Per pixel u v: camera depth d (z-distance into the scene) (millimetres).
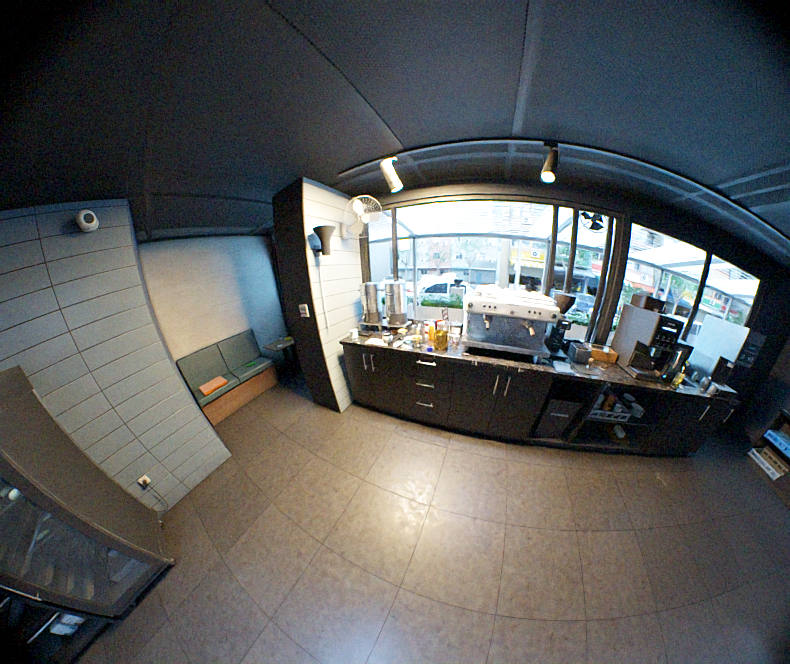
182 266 1226
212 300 1727
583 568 494
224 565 475
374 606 509
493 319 1397
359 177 1176
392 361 1664
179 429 841
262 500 1001
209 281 1624
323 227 1170
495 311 1224
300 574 604
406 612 487
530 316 1138
